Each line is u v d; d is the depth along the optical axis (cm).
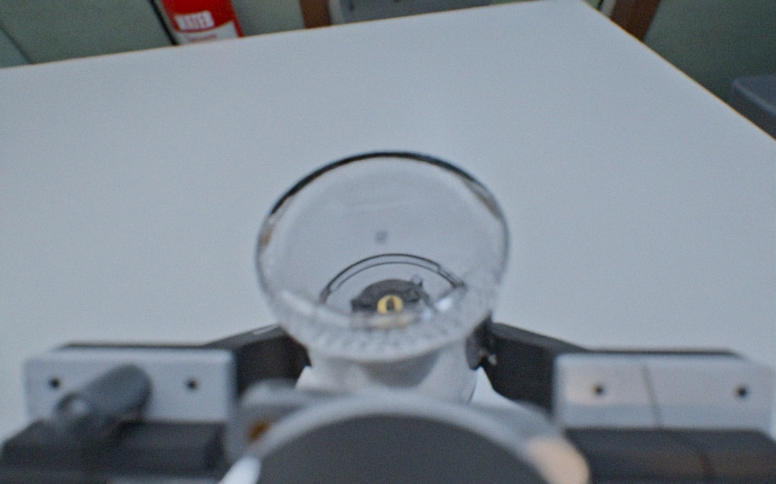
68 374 7.6
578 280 29.6
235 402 8.0
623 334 26.4
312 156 43.1
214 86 56.7
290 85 55.0
